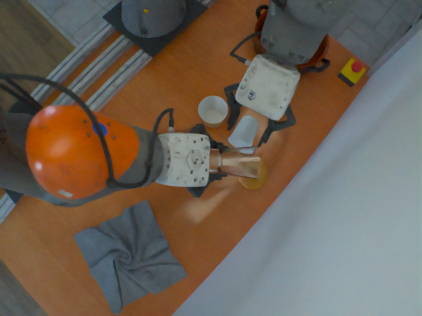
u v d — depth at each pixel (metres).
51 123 0.320
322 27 0.415
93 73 0.935
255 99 0.529
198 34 1.014
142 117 0.945
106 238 0.843
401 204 0.231
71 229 0.863
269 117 0.536
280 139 0.934
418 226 0.186
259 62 0.498
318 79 0.982
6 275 1.455
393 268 0.177
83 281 0.828
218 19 1.030
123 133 0.393
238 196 0.893
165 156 0.480
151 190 0.894
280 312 0.276
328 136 0.896
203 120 0.881
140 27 0.928
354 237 0.268
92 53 0.996
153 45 0.952
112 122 0.391
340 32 1.823
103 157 0.351
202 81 0.974
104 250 0.842
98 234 0.847
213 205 0.887
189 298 0.800
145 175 0.393
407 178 0.254
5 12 1.858
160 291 0.815
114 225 0.866
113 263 0.822
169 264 0.838
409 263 0.165
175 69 0.983
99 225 0.862
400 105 0.434
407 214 0.211
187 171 0.508
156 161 0.433
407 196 0.231
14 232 0.854
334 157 0.611
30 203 0.877
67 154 0.315
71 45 1.782
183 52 0.998
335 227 0.330
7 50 1.780
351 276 0.219
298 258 0.357
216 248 0.859
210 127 0.936
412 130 0.321
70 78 0.974
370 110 0.616
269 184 0.902
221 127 0.940
